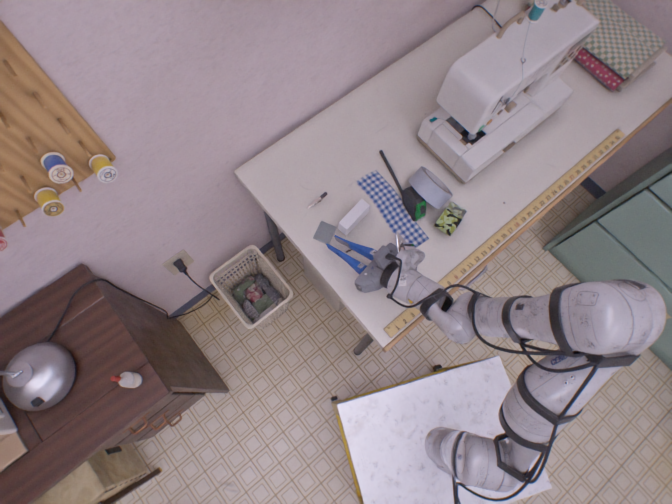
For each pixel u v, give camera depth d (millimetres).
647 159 1670
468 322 800
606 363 532
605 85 1255
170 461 1581
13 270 910
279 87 1034
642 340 504
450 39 1306
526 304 616
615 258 1558
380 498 1036
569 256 1750
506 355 1739
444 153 1119
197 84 850
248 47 865
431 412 1103
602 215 1530
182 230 1251
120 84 733
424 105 1226
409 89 1242
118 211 991
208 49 801
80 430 909
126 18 651
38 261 941
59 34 605
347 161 1160
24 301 994
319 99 1197
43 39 596
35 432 905
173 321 1605
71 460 890
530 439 662
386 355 1725
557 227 1927
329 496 1559
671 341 1592
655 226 1343
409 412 1101
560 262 1871
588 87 1263
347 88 1252
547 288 1834
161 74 774
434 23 1299
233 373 1687
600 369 577
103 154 806
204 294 1762
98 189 892
